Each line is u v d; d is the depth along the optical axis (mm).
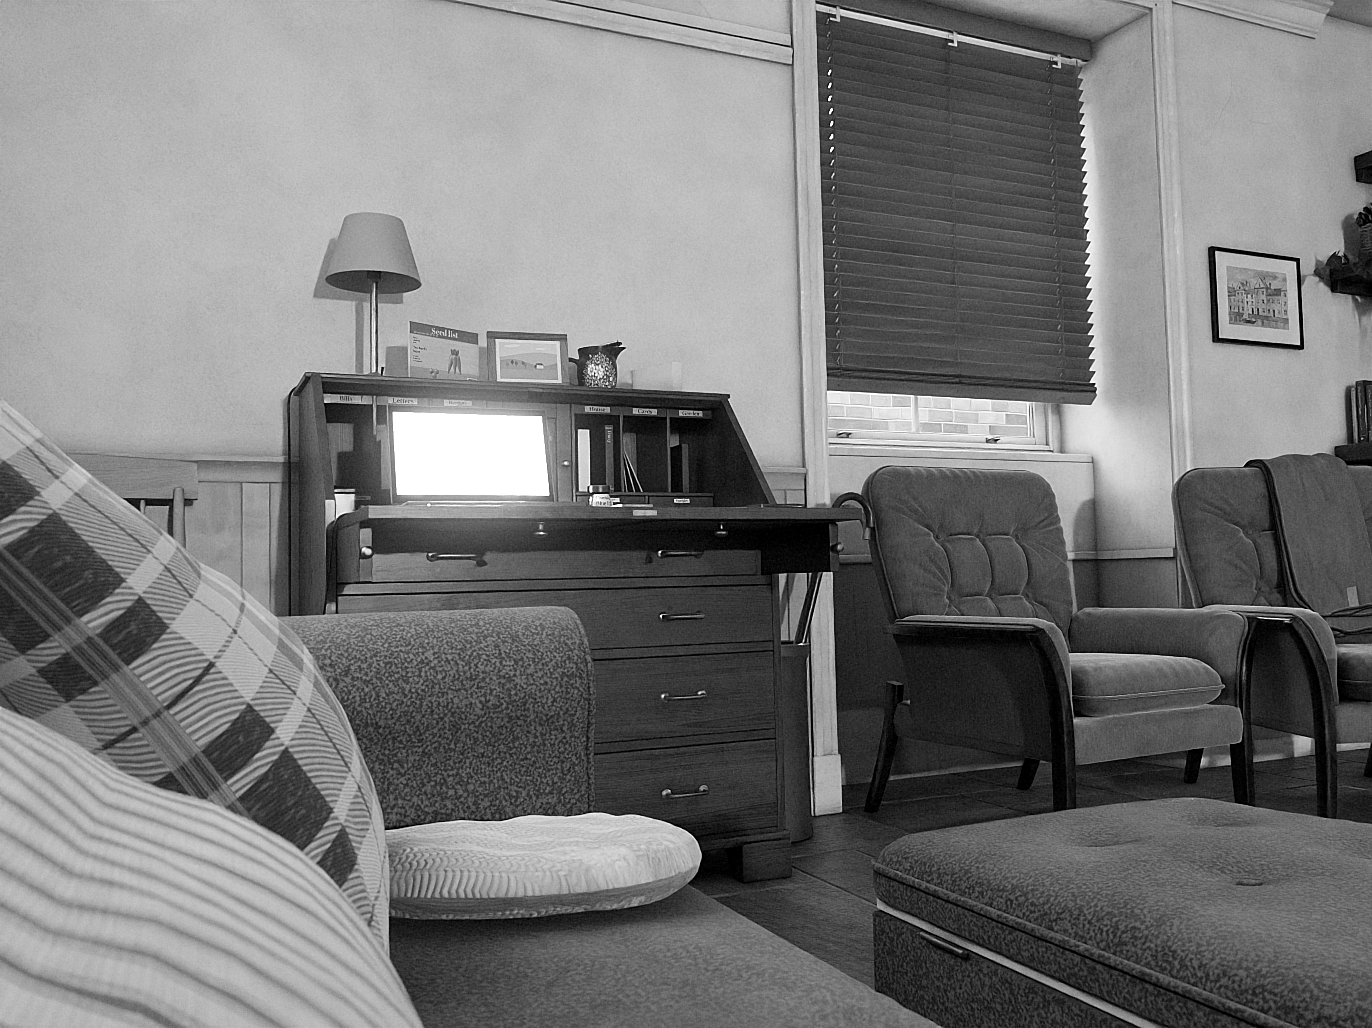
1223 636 2803
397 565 2167
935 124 3773
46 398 2416
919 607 2970
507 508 1879
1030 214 3925
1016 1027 920
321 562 2168
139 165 2519
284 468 2587
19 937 176
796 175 3205
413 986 654
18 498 510
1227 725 2739
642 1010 606
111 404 2466
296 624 1071
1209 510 3329
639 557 2372
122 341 2483
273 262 2623
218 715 557
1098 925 843
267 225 2622
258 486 2562
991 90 3893
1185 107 3875
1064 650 2524
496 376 2641
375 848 632
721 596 2444
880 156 3685
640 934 737
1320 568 3254
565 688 1119
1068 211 4009
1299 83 4123
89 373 2452
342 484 2609
